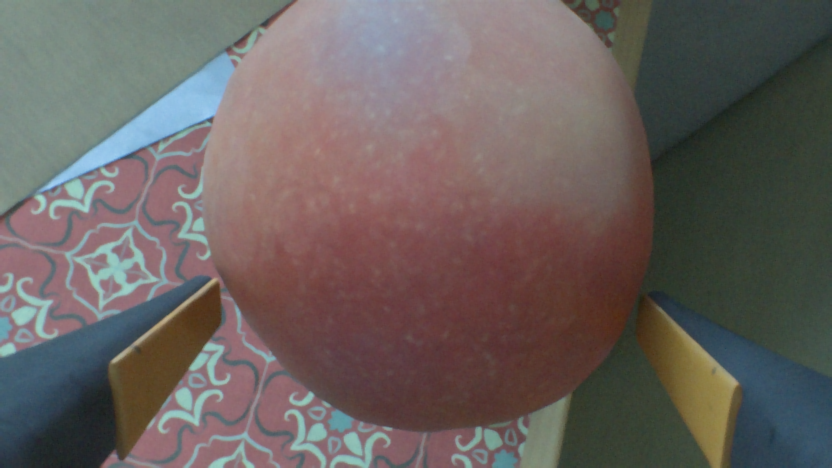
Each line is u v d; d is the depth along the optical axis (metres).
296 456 0.362
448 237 0.087
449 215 0.087
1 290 0.362
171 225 0.379
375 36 0.093
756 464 0.078
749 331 0.657
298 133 0.092
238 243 0.100
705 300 0.758
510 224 0.088
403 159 0.088
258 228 0.096
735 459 0.083
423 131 0.088
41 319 0.362
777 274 0.637
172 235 0.378
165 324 0.098
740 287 0.694
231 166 0.100
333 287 0.092
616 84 0.100
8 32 0.388
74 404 0.076
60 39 0.391
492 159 0.087
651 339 0.113
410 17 0.093
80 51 0.391
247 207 0.097
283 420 0.365
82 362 0.082
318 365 0.100
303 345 0.099
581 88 0.094
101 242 0.373
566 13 0.103
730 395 0.083
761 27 0.684
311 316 0.095
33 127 0.379
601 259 0.094
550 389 0.101
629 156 0.098
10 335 0.358
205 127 0.393
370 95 0.090
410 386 0.096
